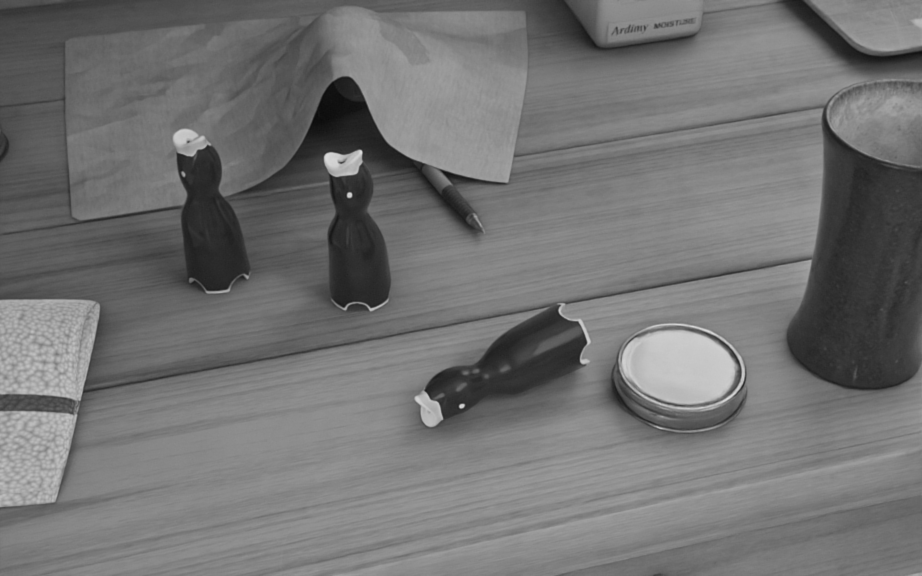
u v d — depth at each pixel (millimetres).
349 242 684
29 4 1015
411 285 730
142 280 735
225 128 856
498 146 844
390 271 741
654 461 620
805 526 693
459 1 1018
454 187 796
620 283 731
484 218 782
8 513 597
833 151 591
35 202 797
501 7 1010
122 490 607
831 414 646
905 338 645
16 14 998
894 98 628
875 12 957
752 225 775
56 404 643
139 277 737
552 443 630
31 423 633
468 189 808
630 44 951
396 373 671
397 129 817
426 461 621
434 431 637
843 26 940
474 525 589
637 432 636
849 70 924
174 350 686
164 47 955
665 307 713
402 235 769
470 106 869
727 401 632
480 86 889
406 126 825
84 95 898
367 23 846
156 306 716
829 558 719
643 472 614
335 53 797
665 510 604
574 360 650
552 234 769
